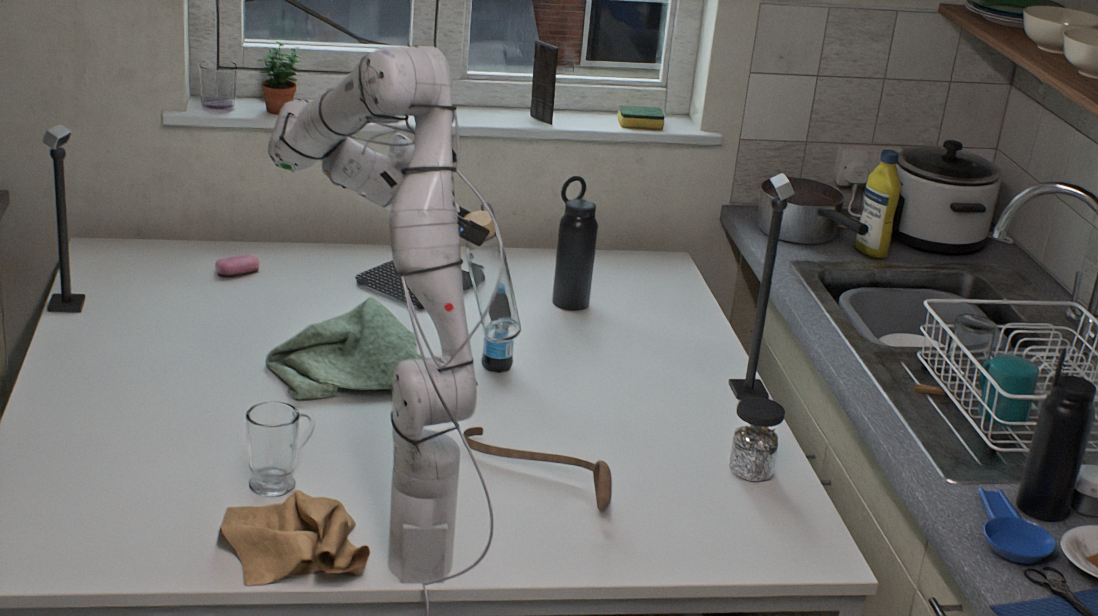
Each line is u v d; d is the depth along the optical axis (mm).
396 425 1982
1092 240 2921
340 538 2033
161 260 2974
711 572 2143
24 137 3021
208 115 3031
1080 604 1976
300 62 3159
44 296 3179
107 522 2129
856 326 2843
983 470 2304
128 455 2298
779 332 3005
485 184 3205
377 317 2645
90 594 1977
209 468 2283
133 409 2427
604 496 2220
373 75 1915
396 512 2028
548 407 2553
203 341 2668
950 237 3091
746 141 3240
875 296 3001
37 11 2915
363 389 2521
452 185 1955
